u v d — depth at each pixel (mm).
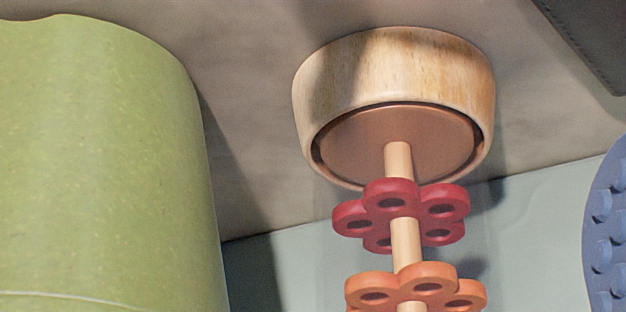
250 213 358
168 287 226
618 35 267
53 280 211
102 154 236
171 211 240
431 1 263
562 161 333
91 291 212
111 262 219
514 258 324
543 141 323
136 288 219
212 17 266
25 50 251
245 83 291
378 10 265
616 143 94
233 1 261
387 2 263
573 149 327
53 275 211
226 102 299
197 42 275
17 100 240
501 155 329
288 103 301
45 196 223
